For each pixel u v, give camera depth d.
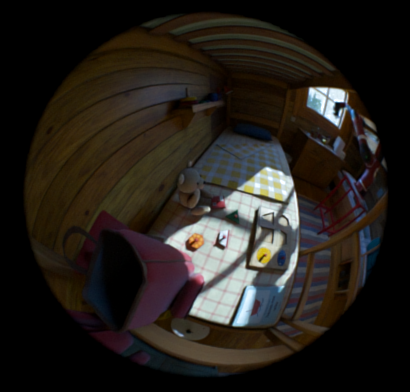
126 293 0.162
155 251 0.148
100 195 0.237
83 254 0.097
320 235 0.652
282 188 0.580
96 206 0.226
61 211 0.090
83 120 0.094
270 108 0.943
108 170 0.248
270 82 0.619
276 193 0.558
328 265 0.402
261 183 0.613
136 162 0.361
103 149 0.204
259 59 0.224
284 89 0.613
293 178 1.199
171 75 0.268
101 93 0.093
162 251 0.168
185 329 0.236
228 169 0.701
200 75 0.427
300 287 0.409
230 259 0.380
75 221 0.142
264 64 0.284
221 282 0.320
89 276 0.070
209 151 0.873
